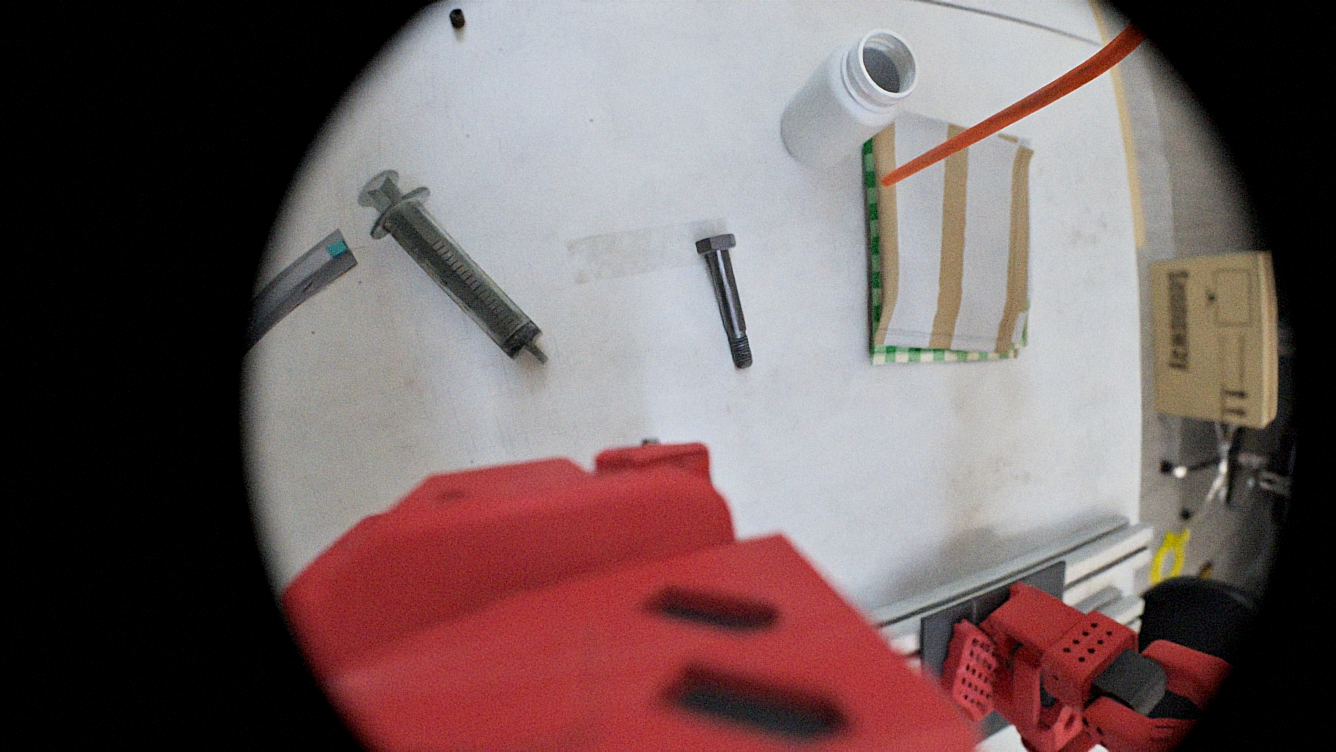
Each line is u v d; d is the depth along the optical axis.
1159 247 1.679
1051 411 0.391
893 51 0.215
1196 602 0.715
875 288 0.300
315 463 0.214
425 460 0.234
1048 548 0.402
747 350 0.278
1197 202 1.768
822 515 0.323
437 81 0.210
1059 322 0.381
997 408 0.367
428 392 0.231
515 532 0.056
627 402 0.268
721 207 0.272
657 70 0.249
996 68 0.328
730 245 0.256
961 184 0.314
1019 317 0.353
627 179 0.252
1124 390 0.426
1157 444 1.823
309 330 0.205
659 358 0.271
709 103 0.261
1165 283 1.619
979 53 0.321
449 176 0.221
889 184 0.236
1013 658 0.299
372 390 0.221
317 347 0.208
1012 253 0.337
